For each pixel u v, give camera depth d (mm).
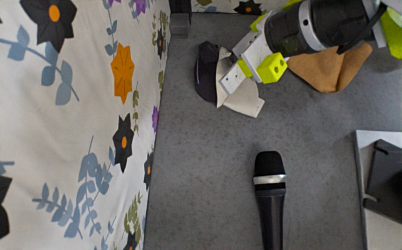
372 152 353
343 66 390
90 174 180
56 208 134
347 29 177
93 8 164
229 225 340
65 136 144
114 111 224
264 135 388
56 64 129
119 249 239
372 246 300
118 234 237
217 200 354
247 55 246
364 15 163
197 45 461
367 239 305
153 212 352
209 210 350
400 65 430
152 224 345
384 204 312
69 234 147
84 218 168
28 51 105
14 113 99
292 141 382
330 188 350
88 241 173
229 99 405
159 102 411
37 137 117
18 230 101
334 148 374
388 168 332
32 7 103
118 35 218
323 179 356
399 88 410
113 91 218
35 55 110
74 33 144
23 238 104
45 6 112
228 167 372
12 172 99
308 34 217
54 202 132
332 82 392
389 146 345
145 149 338
